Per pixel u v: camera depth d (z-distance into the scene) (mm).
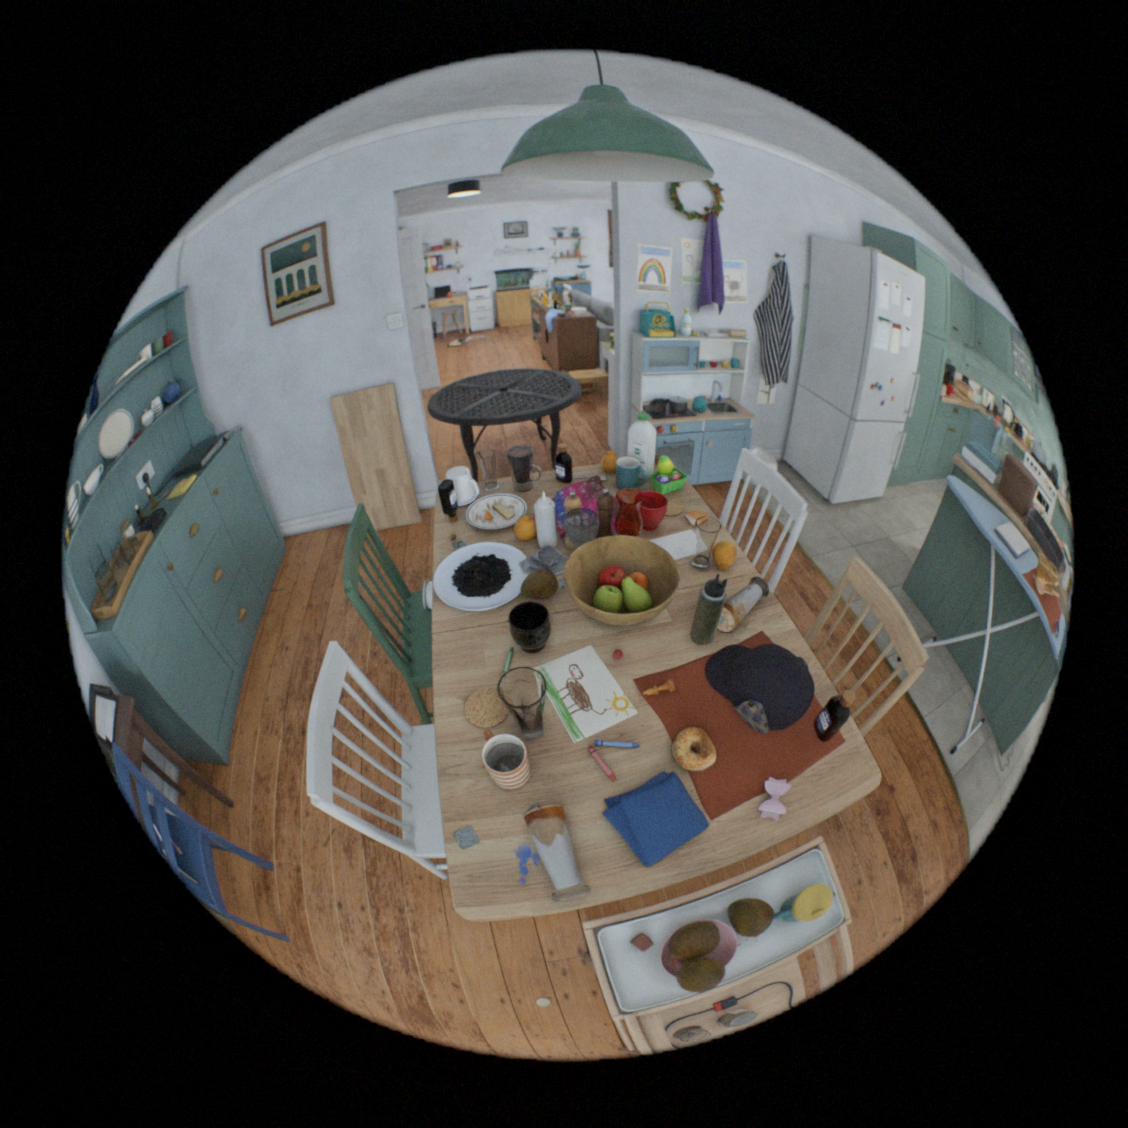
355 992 664
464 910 567
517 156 419
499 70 687
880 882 919
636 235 1990
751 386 2753
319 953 792
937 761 1252
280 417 2194
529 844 676
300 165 1167
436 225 6133
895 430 2374
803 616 2009
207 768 1345
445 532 1386
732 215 1935
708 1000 462
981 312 1937
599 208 6482
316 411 2248
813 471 2824
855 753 740
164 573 1233
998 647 1287
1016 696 1069
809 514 2664
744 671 836
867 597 995
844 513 2668
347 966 784
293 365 2026
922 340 2035
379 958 862
